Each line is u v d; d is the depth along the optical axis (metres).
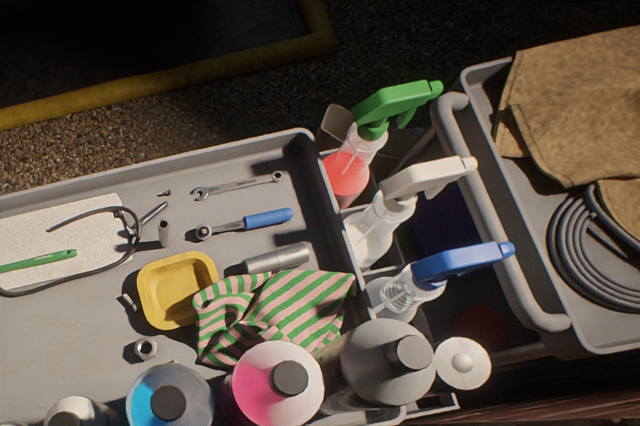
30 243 0.644
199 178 0.644
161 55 1.664
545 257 0.534
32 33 1.754
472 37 1.557
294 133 0.610
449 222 0.866
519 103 0.594
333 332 0.564
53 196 0.650
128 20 1.719
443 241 0.858
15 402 0.596
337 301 0.555
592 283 0.544
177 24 1.690
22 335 0.617
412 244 0.908
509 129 0.602
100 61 1.688
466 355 0.475
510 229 0.570
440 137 0.572
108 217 0.641
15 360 0.609
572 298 0.553
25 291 0.623
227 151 0.622
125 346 0.598
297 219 0.614
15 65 1.726
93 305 0.616
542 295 0.544
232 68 1.588
